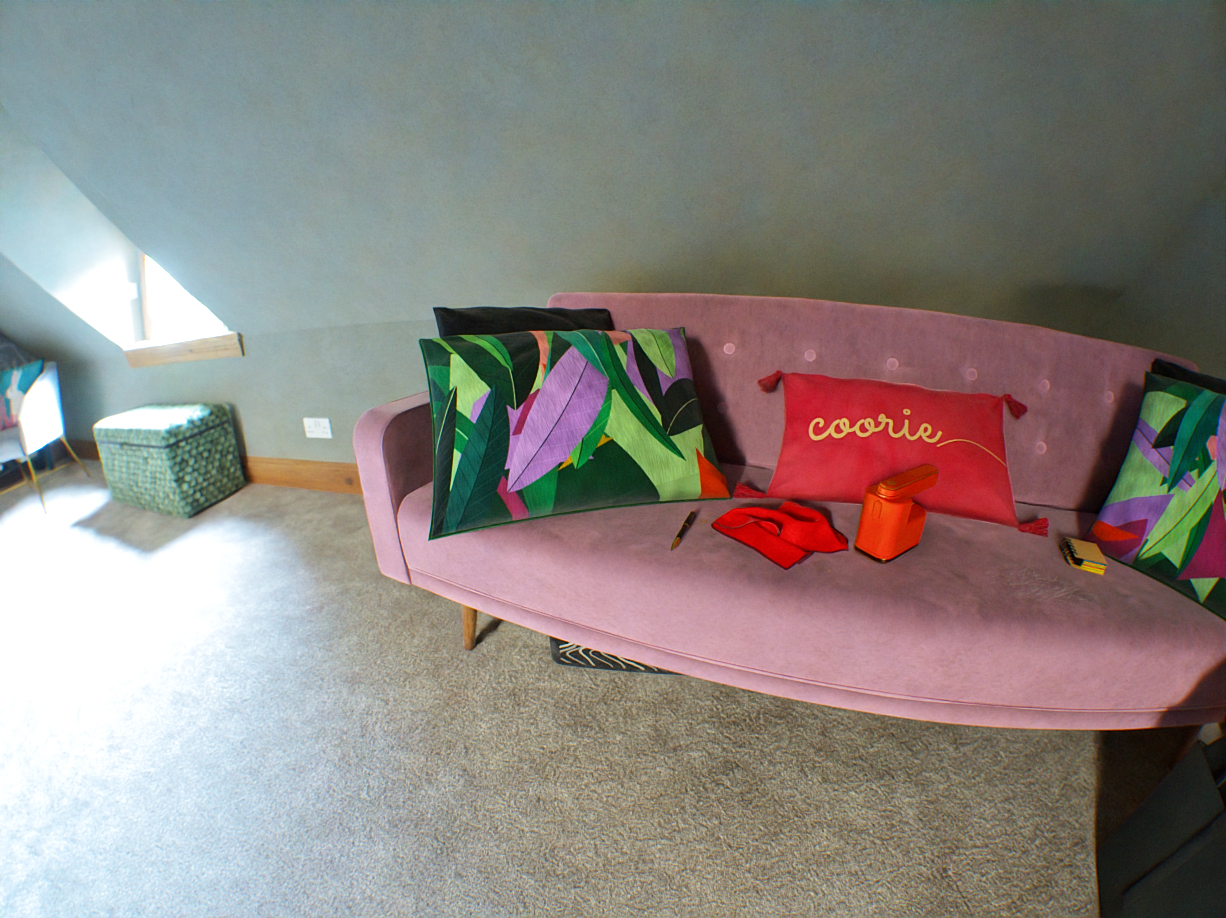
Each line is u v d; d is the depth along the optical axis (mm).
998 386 863
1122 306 967
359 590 1248
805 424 924
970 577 602
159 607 1035
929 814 565
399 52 707
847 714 823
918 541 696
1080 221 806
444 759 753
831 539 730
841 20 587
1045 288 1064
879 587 611
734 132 863
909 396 849
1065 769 539
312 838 545
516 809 664
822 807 632
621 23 663
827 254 1157
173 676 809
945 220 958
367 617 1138
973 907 374
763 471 1036
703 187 1015
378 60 718
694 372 1144
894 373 974
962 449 766
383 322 1631
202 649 920
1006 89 594
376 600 1210
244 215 1093
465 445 757
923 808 580
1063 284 1024
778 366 1067
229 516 1626
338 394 1752
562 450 765
